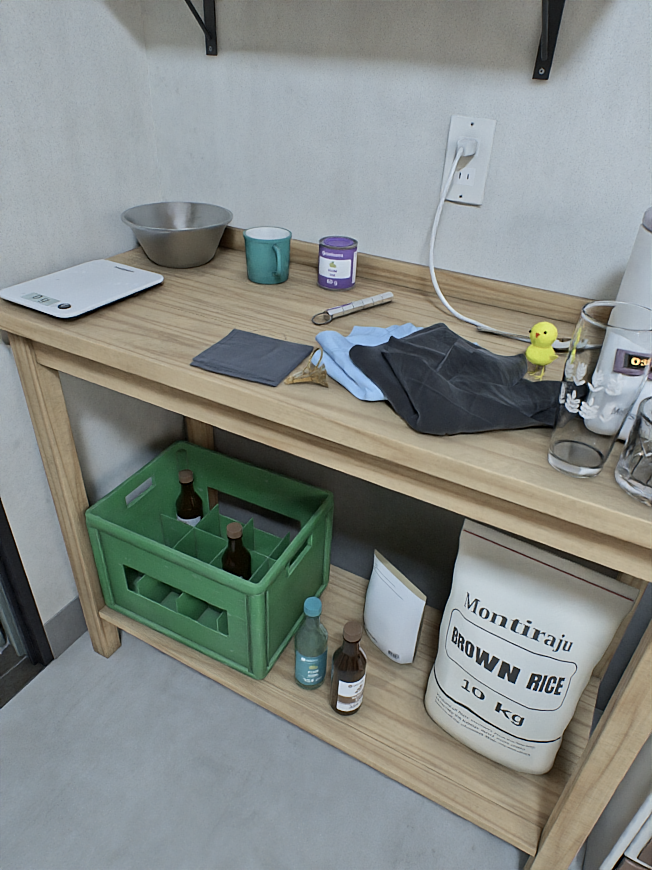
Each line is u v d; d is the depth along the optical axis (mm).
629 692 708
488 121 892
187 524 1368
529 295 970
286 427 782
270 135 1075
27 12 906
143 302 961
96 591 1289
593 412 570
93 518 1160
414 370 682
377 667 1226
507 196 936
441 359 763
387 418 702
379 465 737
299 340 867
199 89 1099
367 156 1010
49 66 961
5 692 1319
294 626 1272
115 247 1190
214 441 1538
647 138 817
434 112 929
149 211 1146
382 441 675
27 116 954
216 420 840
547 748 995
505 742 1010
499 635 929
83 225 1108
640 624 1187
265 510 1571
